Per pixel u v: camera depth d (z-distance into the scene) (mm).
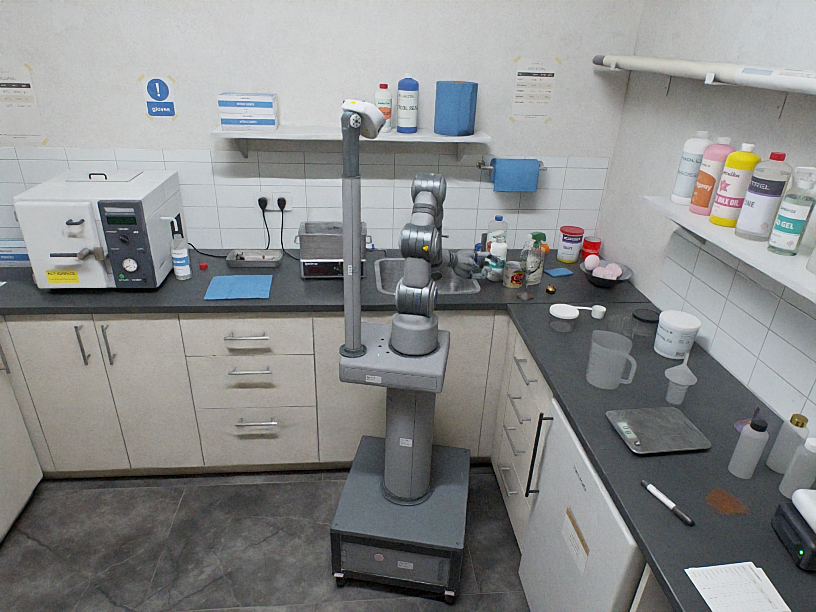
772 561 1094
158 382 2169
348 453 2422
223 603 1924
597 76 2356
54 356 2076
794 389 1481
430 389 1684
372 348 1770
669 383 1660
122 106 2241
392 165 2442
